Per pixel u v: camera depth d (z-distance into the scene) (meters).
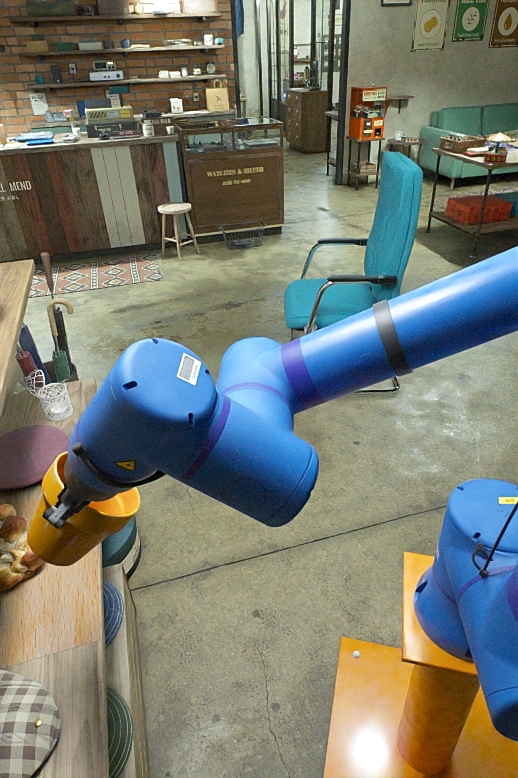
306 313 2.380
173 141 4.155
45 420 1.511
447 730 1.124
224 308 3.549
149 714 1.408
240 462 0.490
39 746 0.775
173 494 2.095
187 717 1.398
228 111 5.740
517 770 1.263
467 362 2.863
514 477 2.112
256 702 1.424
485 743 1.313
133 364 0.453
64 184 4.115
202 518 1.983
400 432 2.375
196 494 2.090
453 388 2.657
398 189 2.086
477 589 0.751
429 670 1.043
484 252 4.291
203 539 1.899
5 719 0.780
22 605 1.008
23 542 1.077
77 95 5.584
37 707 0.810
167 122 4.213
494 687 0.659
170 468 0.489
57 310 2.028
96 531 0.708
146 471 0.522
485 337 0.550
